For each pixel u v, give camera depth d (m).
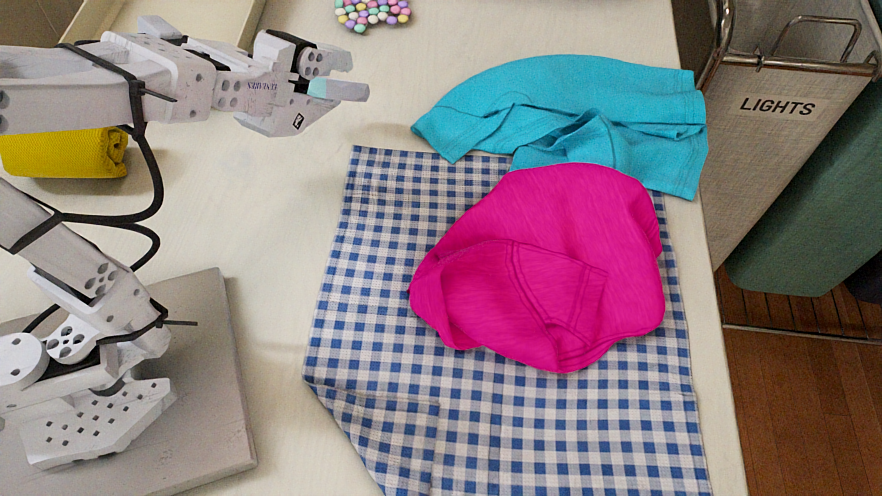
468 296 0.465
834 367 1.426
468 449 0.432
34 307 0.487
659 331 0.485
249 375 0.459
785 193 1.078
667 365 0.470
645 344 0.479
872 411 1.371
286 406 0.447
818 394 1.390
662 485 0.422
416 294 0.472
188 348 0.453
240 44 0.618
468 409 0.447
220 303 0.474
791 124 0.892
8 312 0.484
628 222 0.501
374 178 0.564
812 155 1.005
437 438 0.436
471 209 0.529
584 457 0.431
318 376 0.459
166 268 0.508
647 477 0.425
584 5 0.711
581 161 0.558
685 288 0.508
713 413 0.451
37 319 0.445
